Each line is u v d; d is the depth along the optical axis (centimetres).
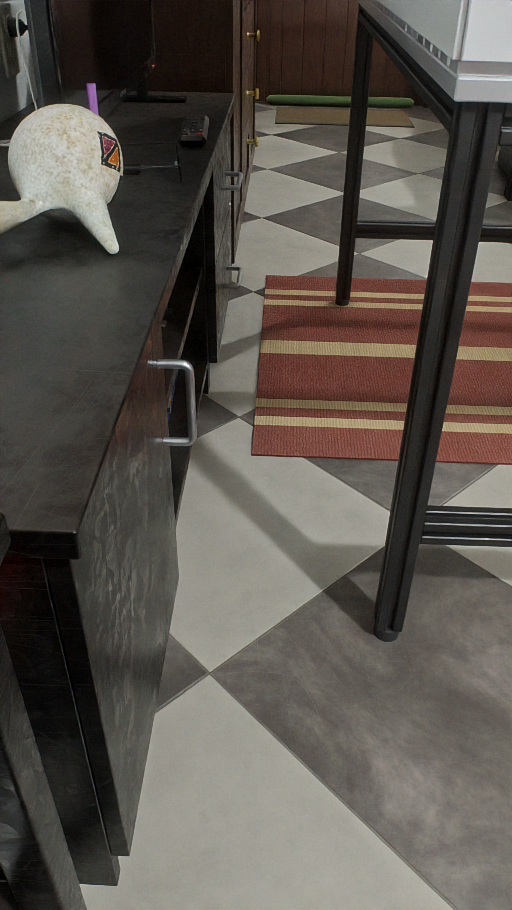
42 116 78.2
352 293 192.4
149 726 78.8
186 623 101.1
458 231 66.3
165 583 87.1
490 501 123.7
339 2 374.1
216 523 118.2
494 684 93.6
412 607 104.1
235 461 132.0
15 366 58.4
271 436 137.8
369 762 84.6
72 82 95.4
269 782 82.4
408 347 168.0
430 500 123.7
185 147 117.4
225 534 116.1
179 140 117.0
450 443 136.8
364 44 151.6
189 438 81.3
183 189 98.4
